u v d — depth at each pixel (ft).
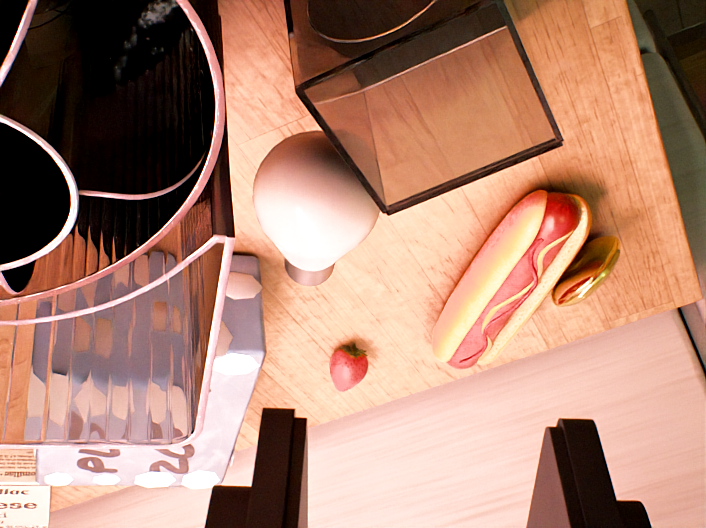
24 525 2.135
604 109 1.500
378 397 2.131
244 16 1.284
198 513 2.275
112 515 2.381
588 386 2.030
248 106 1.410
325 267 1.535
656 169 1.628
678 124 2.299
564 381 2.060
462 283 1.745
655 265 1.851
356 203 1.350
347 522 2.096
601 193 1.661
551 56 1.401
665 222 1.747
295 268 1.582
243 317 1.575
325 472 2.188
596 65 1.426
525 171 1.594
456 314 1.770
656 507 1.835
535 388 2.080
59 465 1.753
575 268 1.688
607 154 1.584
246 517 0.457
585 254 1.696
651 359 2.003
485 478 2.015
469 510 1.992
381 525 2.058
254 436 2.207
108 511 2.393
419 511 2.038
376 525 2.063
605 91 1.470
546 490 0.482
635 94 1.482
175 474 1.834
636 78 1.456
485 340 1.801
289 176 1.340
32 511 2.085
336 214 1.340
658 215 1.728
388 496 2.088
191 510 2.288
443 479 2.055
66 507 2.458
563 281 1.698
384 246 1.708
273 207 1.355
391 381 2.082
